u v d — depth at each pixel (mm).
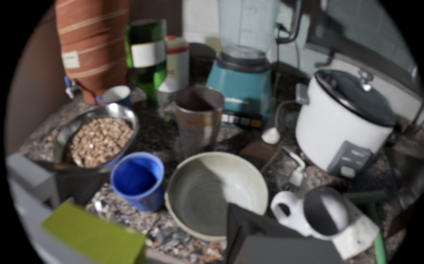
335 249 58
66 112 505
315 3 449
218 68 407
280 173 384
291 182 345
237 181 334
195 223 283
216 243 273
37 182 53
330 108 307
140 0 538
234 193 330
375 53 476
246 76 396
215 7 523
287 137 469
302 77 604
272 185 361
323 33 520
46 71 450
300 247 60
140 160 297
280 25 482
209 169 338
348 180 336
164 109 527
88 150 307
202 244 270
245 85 404
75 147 311
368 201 305
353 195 327
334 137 319
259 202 284
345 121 287
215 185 341
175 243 267
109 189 326
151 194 251
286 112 553
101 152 309
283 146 436
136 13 580
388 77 464
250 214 103
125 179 289
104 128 357
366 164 326
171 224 292
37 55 379
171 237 274
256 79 397
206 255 256
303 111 407
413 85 452
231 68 397
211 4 518
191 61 662
